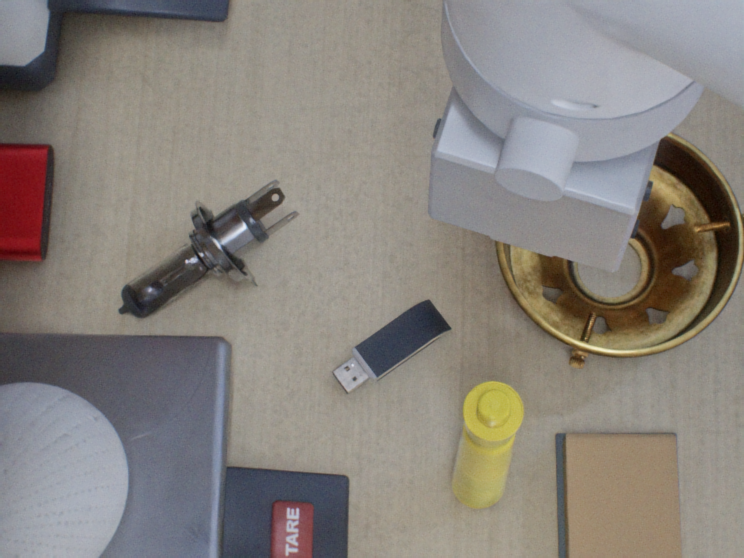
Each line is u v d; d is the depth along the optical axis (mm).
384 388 870
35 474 753
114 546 807
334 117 911
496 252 845
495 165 536
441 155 538
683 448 862
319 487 836
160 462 818
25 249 874
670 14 415
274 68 919
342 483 839
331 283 885
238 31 925
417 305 874
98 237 892
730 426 865
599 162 537
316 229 893
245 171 902
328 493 836
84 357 832
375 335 868
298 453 860
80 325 879
